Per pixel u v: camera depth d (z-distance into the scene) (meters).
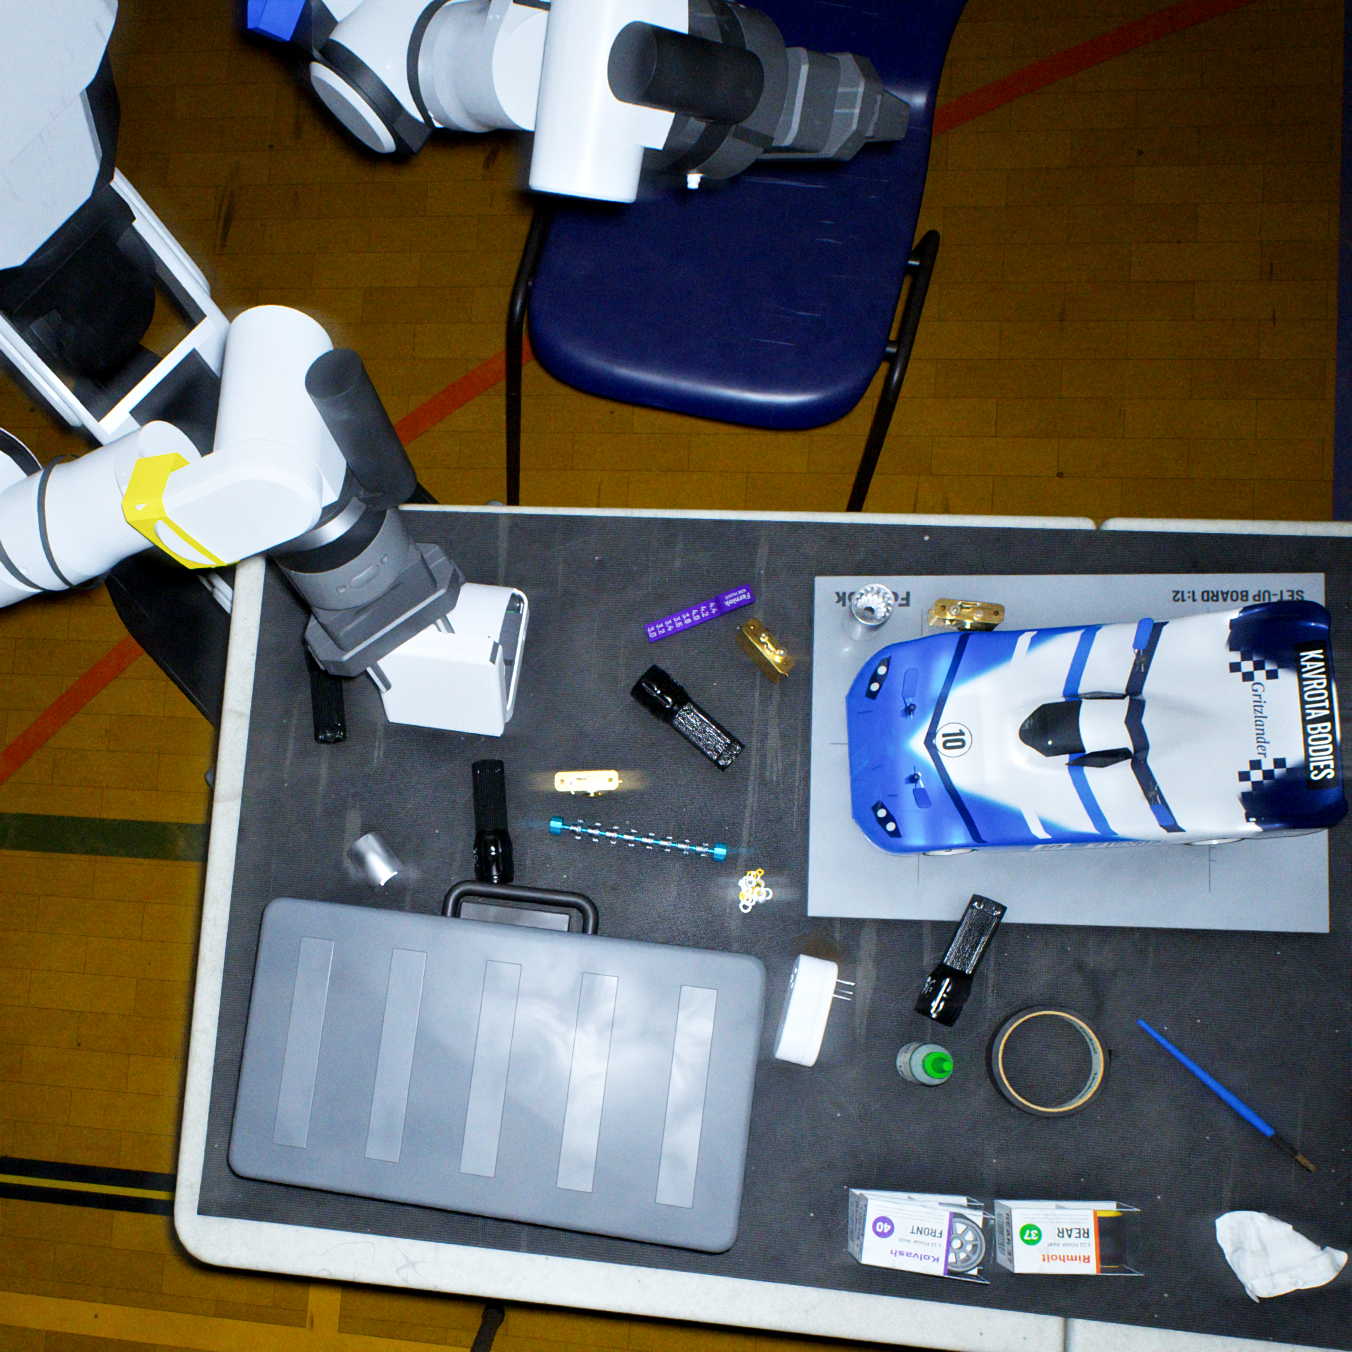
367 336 1.864
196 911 1.822
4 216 0.785
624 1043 0.873
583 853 0.999
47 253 0.905
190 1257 1.777
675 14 0.632
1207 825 0.868
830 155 0.744
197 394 1.087
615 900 0.992
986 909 0.912
